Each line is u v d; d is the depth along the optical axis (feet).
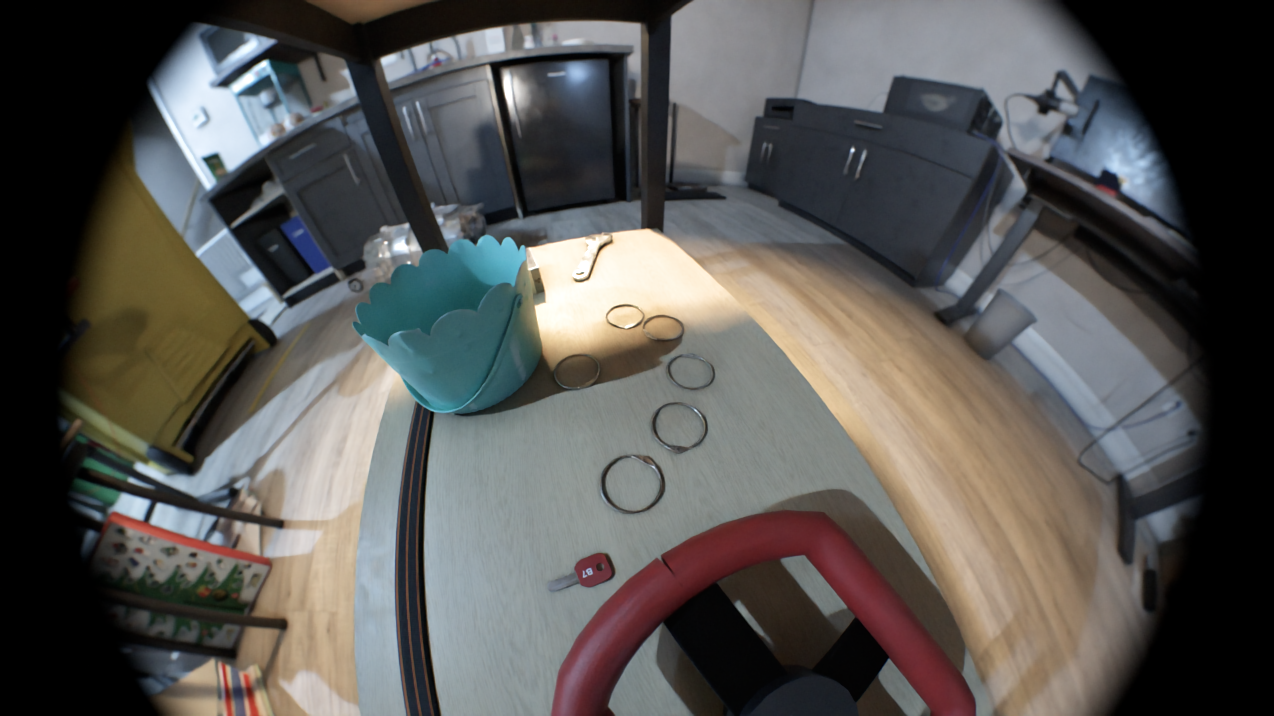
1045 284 1.625
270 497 1.108
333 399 1.768
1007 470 1.187
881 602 0.312
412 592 0.480
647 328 1.106
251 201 1.956
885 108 2.137
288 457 1.353
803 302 2.532
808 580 0.519
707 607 0.400
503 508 0.655
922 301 2.856
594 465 0.741
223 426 1.462
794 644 0.427
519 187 4.253
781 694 0.266
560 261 1.538
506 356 0.773
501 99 3.244
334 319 2.723
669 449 0.770
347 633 0.735
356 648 0.351
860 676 0.271
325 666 0.576
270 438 1.446
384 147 0.851
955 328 2.479
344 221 2.940
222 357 1.548
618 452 0.766
